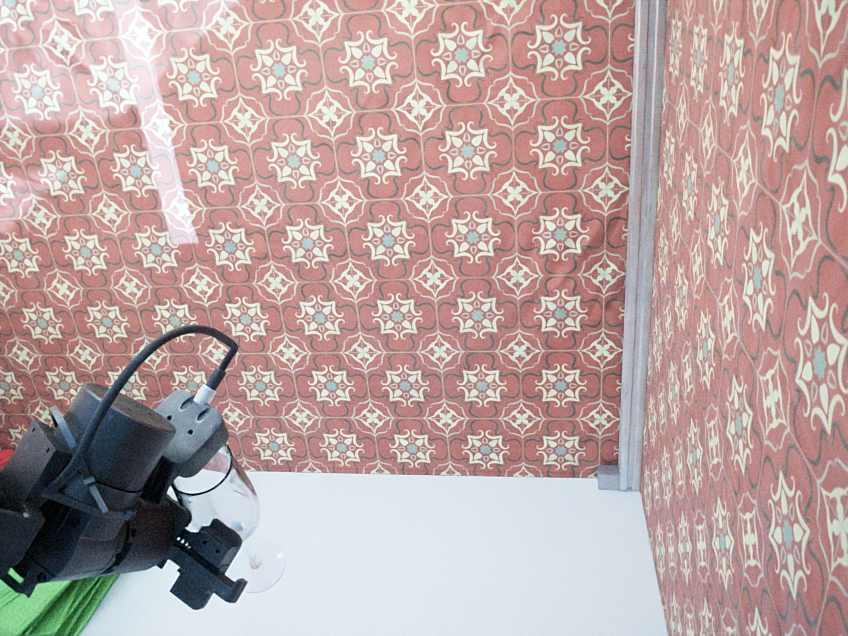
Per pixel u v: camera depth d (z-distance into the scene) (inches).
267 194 36.66
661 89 30.57
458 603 34.05
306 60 33.34
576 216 34.82
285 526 40.18
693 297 25.31
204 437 18.76
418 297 38.04
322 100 34.08
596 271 35.93
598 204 34.39
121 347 42.41
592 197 34.28
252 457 44.75
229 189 36.84
